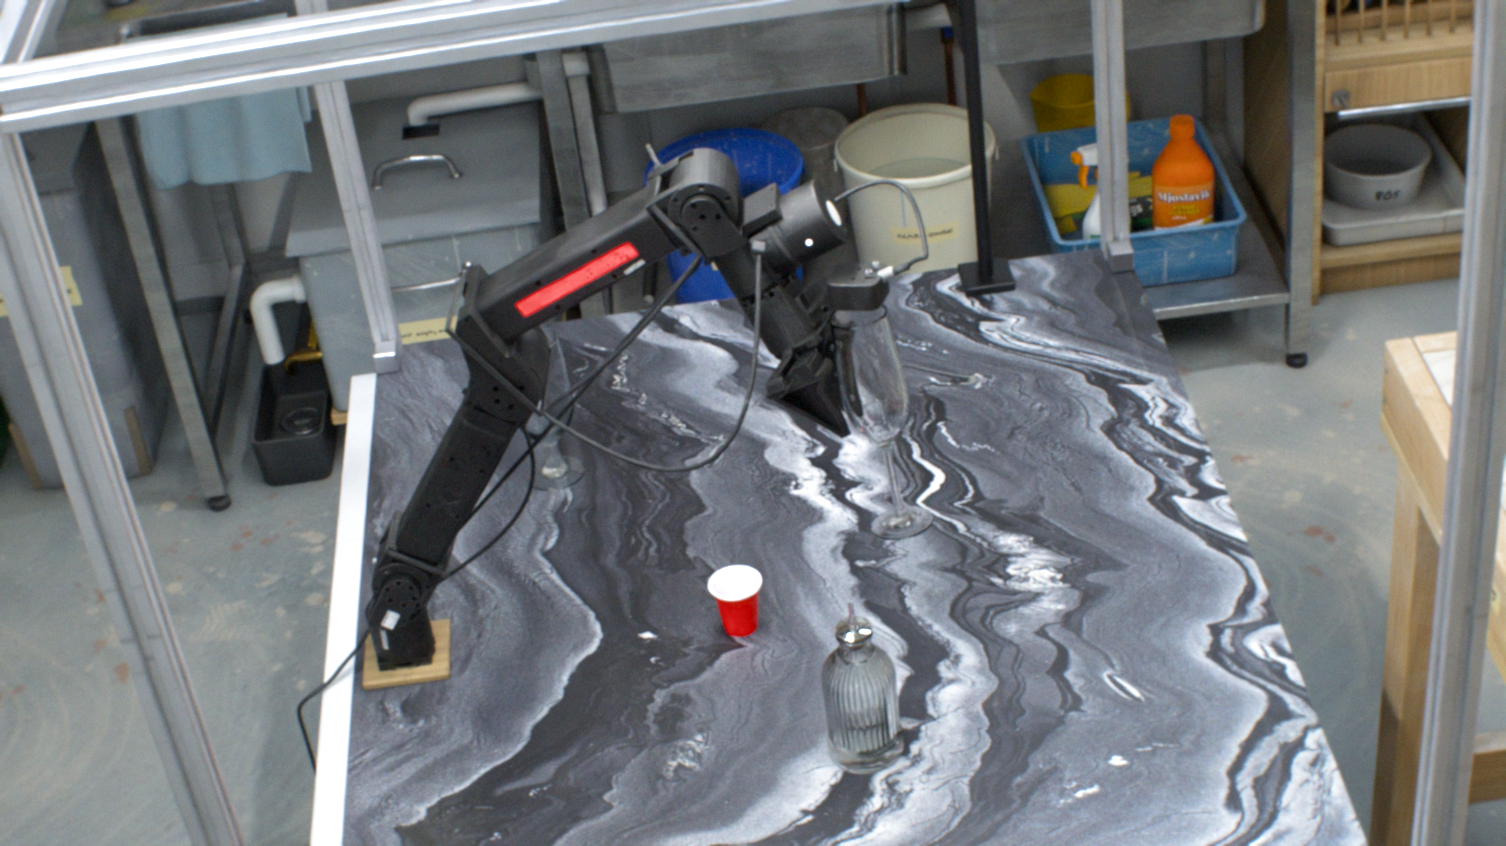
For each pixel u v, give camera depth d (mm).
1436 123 4193
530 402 2134
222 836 1615
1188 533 2391
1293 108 3577
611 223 2063
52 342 1374
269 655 3571
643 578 2436
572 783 2202
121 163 3502
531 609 2416
